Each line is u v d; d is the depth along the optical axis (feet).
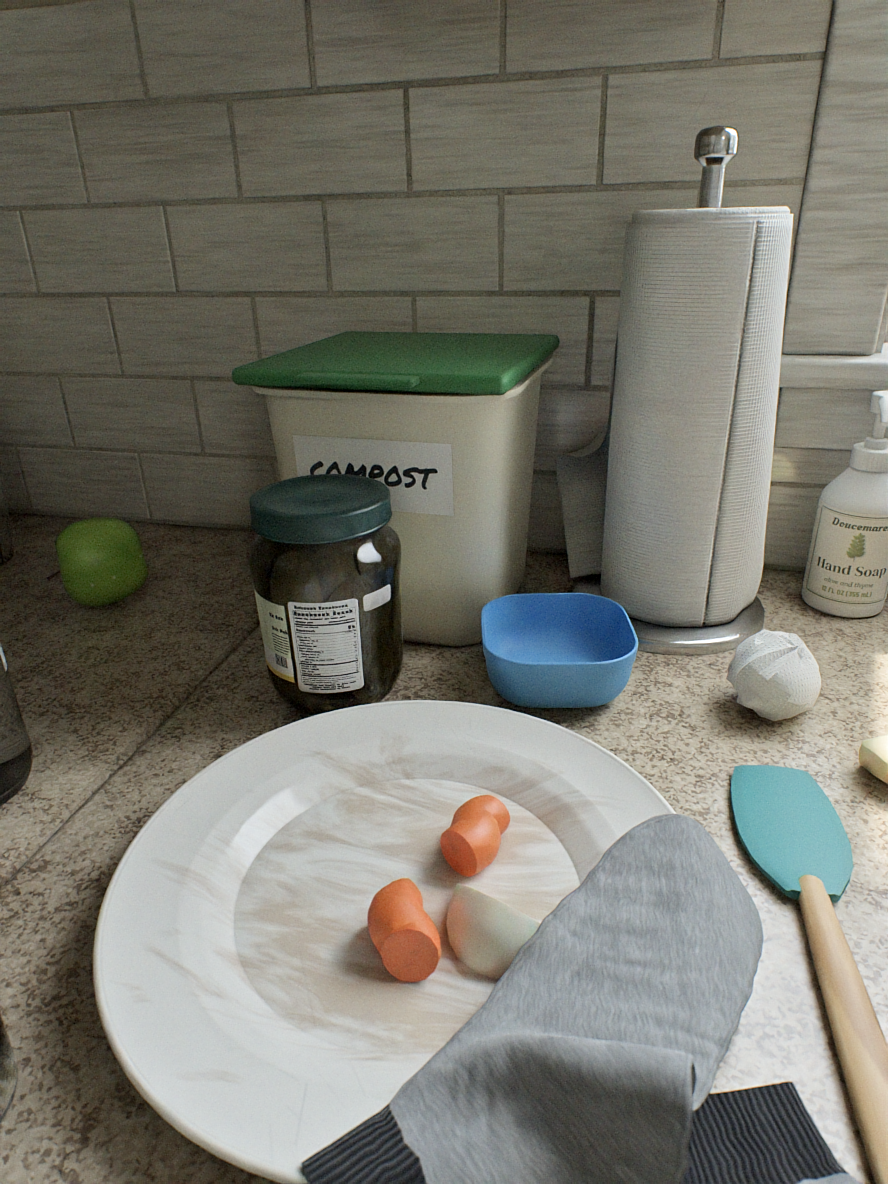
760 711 1.601
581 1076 0.801
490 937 1.053
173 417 2.566
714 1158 0.864
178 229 2.294
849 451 2.091
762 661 1.548
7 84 2.240
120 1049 0.921
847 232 1.861
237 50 2.051
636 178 1.946
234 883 1.212
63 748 1.586
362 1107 0.864
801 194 1.874
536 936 1.044
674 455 1.732
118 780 1.490
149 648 1.952
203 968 1.043
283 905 1.179
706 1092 0.863
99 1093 0.953
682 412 1.688
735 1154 0.867
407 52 1.955
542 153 1.975
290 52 2.021
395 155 2.062
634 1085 0.775
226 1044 0.935
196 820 1.284
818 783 1.433
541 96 1.923
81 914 1.202
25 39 2.174
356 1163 0.796
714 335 1.607
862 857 1.267
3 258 2.476
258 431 2.509
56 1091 0.957
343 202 2.146
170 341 2.453
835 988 1.026
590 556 2.185
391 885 1.112
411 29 1.932
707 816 1.362
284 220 2.206
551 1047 0.830
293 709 1.692
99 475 2.738
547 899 1.177
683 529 1.796
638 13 1.805
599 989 0.983
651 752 1.527
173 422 2.574
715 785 1.435
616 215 1.992
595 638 1.839
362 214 2.146
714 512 1.776
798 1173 0.848
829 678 1.751
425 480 1.713
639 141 1.911
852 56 1.721
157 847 1.227
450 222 2.098
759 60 1.790
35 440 2.744
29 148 2.303
